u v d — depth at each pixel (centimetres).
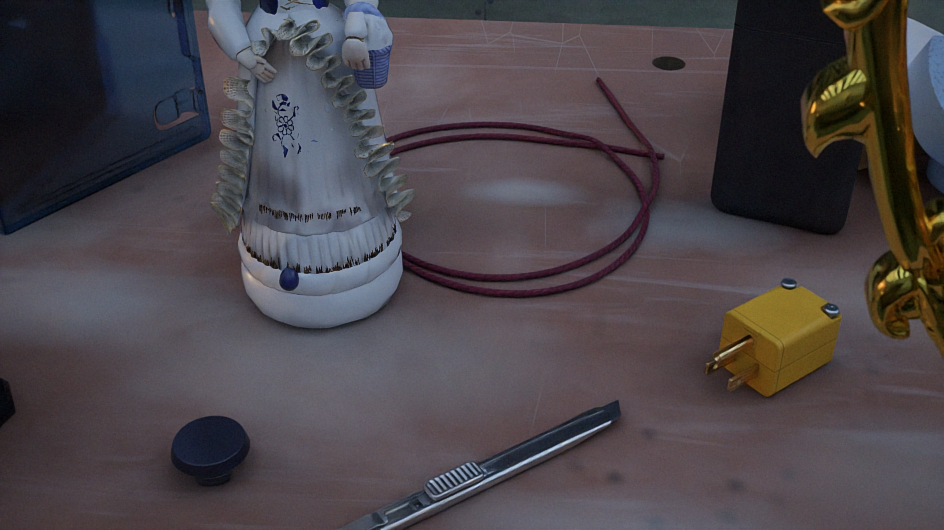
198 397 46.9
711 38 76.7
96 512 41.7
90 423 45.7
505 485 42.8
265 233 48.5
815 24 51.0
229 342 49.9
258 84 45.8
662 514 41.6
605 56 74.4
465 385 47.5
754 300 47.5
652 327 50.7
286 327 50.8
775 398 46.8
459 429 45.3
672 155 63.5
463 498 42.0
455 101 69.1
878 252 55.6
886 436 44.9
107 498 42.3
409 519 40.8
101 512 41.7
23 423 45.7
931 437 44.9
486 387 47.4
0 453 44.3
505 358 49.0
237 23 44.4
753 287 53.2
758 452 44.2
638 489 42.6
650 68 72.9
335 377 47.9
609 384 47.5
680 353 49.2
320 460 43.9
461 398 46.8
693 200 59.6
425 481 43.0
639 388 47.3
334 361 48.8
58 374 48.1
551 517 41.5
